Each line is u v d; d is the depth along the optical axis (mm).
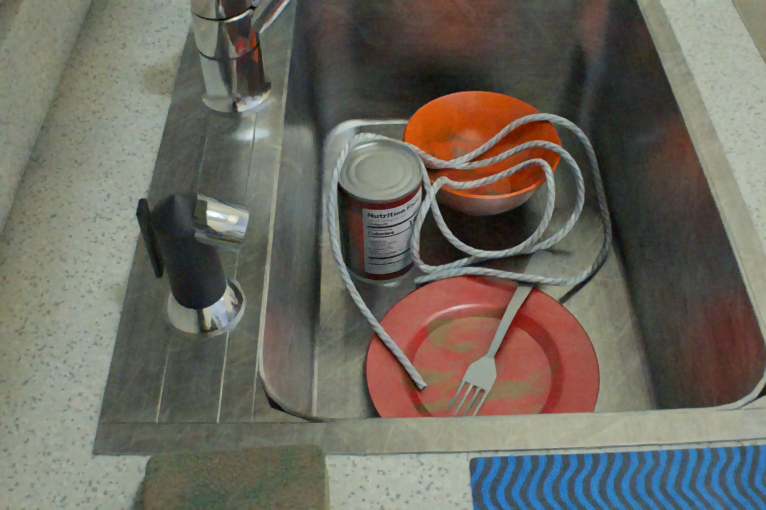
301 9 796
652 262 722
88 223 593
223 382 504
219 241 477
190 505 420
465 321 751
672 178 681
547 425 483
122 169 628
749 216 588
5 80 590
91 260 570
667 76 695
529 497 455
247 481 429
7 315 539
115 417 487
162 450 474
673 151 680
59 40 696
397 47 872
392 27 855
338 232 829
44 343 525
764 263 560
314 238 808
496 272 757
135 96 685
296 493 425
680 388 651
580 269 795
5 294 551
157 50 726
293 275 664
